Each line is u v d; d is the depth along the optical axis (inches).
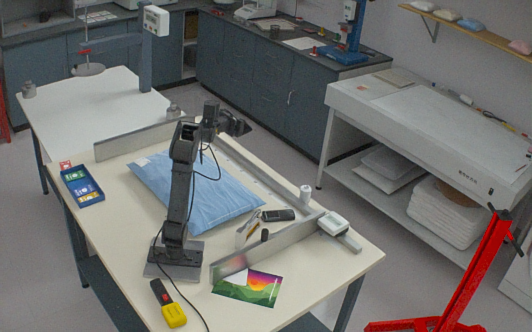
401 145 102.37
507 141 101.08
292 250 64.95
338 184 135.29
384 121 104.18
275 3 156.89
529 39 99.28
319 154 137.25
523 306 97.02
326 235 68.31
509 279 98.94
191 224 64.25
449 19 105.35
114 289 82.64
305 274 61.24
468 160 90.61
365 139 148.39
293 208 72.94
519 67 104.31
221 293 56.87
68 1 141.67
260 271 60.86
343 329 76.30
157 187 70.16
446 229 104.54
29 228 104.28
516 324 93.36
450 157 92.70
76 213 65.86
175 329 51.23
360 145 148.08
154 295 55.15
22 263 94.28
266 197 74.62
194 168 73.11
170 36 163.43
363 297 99.27
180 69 174.32
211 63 167.48
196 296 55.97
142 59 98.81
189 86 181.69
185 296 55.74
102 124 90.26
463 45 115.81
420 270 107.80
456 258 100.79
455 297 74.56
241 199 69.65
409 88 119.80
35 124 87.86
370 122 107.61
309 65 128.96
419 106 110.50
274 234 62.13
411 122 102.16
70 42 137.27
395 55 135.40
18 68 128.32
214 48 163.07
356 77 121.10
